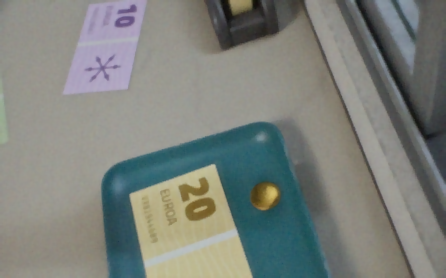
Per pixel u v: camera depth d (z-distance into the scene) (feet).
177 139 1.548
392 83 1.154
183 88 1.654
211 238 1.332
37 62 1.862
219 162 1.458
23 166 1.610
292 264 1.255
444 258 1.040
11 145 1.668
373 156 1.310
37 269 1.403
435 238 1.066
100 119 1.653
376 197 1.321
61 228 1.459
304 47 1.646
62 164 1.584
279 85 1.583
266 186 1.378
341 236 1.283
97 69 1.775
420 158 1.078
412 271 1.214
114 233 1.372
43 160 1.607
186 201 1.406
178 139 1.547
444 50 0.907
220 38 1.658
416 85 1.067
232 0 1.618
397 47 1.130
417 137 1.068
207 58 1.705
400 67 1.140
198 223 1.362
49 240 1.445
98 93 1.717
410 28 1.147
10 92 1.805
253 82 1.610
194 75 1.675
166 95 1.652
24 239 1.464
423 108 1.060
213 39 1.747
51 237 1.449
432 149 1.091
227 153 1.466
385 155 1.192
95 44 1.847
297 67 1.607
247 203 1.370
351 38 1.406
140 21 1.866
